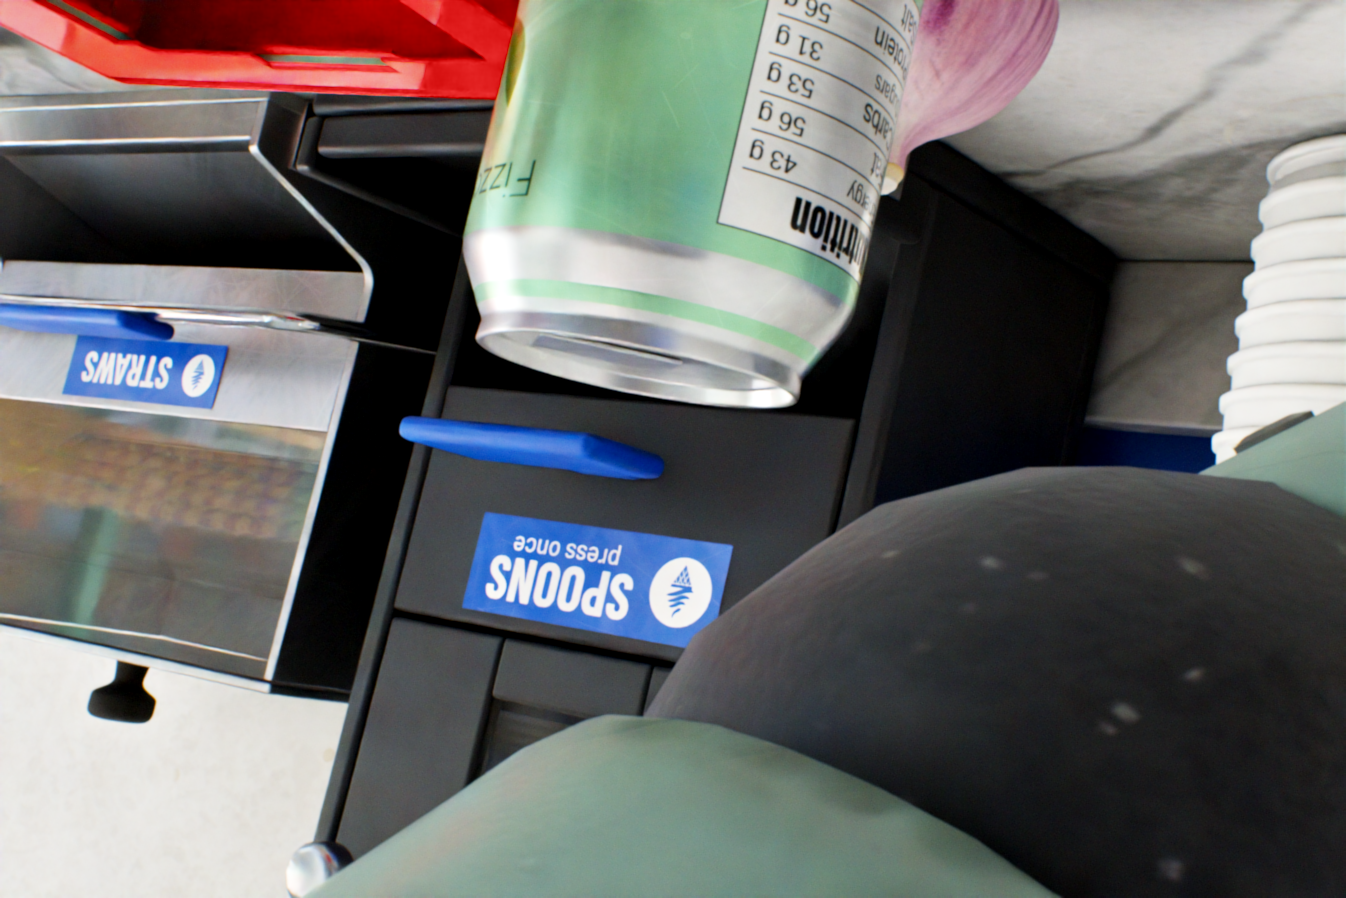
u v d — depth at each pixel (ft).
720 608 1.808
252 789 2.812
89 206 2.649
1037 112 1.653
